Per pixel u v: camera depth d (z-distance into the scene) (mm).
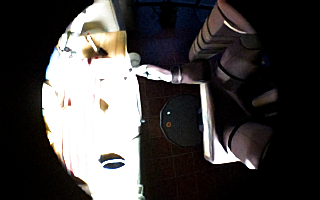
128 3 1226
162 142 1275
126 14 1381
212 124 369
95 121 425
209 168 1235
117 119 438
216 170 1233
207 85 413
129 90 690
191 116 1131
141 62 1538
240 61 319
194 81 341
